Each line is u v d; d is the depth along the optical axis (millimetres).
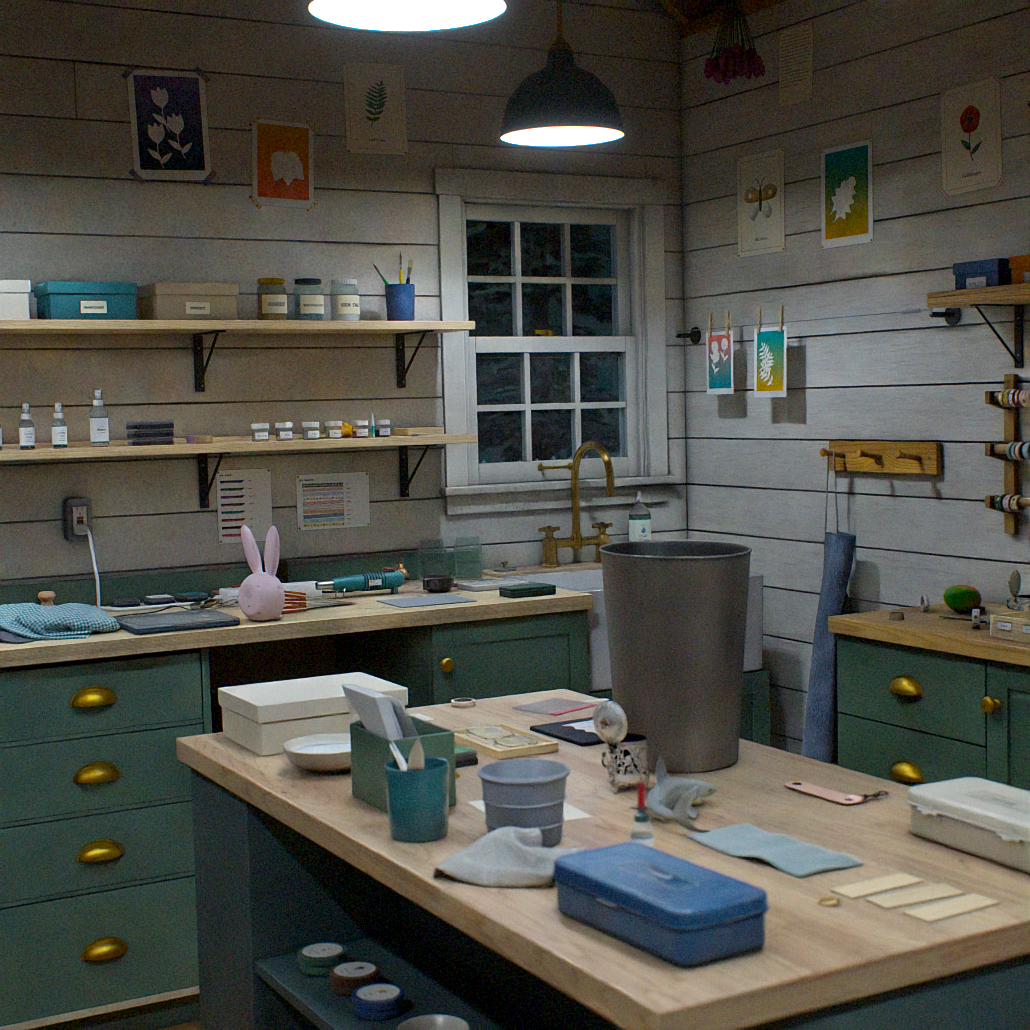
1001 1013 1546
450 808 1998
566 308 4704
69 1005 3440
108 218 3971
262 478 4200
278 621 3627
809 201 4298
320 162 4236
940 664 3367
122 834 3477
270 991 2292
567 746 2338
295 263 4217
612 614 2184
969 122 3777
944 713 3365
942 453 3918
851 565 4128
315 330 4076
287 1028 2308
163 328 3829
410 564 4403
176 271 4062
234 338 4145
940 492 3931
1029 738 3172
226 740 2440
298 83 4195
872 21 4047
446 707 2660
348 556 4333
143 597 4042
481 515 4527
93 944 3454
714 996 1352
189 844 3552
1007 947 1517
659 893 1461
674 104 4775
